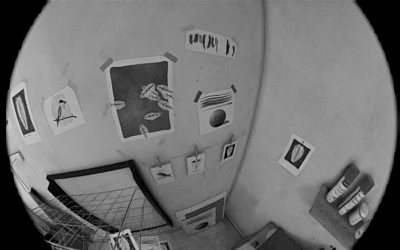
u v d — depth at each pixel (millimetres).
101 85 277
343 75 193
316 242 211
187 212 920
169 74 376
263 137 677
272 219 621
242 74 520
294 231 410
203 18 322
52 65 131
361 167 130
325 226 143
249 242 507
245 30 413
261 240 500
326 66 253
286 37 370
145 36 278
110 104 318
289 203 500
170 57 349
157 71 352
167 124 459
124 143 402
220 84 491
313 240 241
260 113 667
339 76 212
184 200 808
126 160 436
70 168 290
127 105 352
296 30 307
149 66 332
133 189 523
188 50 364
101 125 327
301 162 445
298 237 361
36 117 131
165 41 315
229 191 1154
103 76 269
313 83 336
